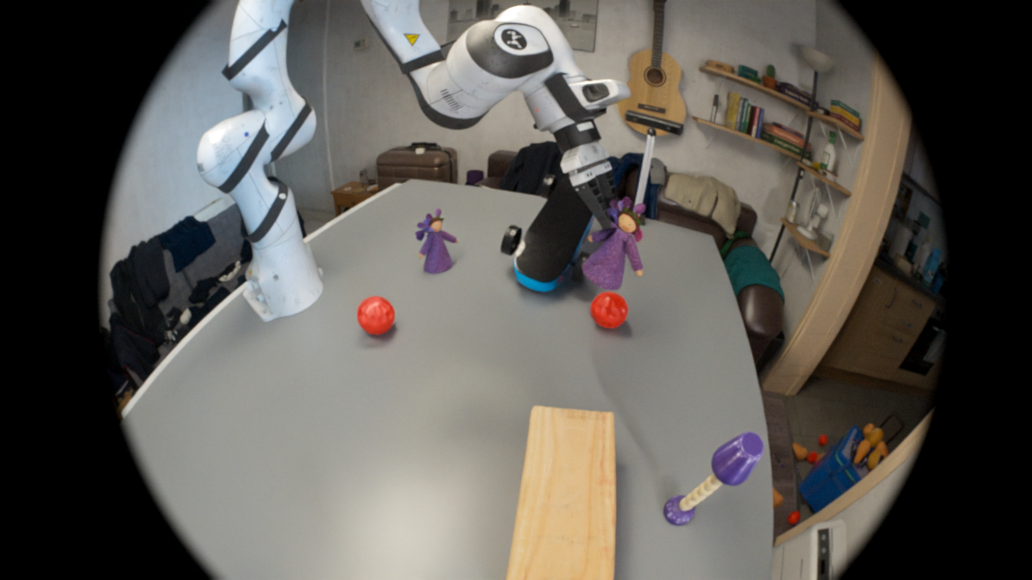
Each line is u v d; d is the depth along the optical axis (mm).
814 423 1254
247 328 498
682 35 1293
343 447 358
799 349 1288
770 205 1627
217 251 1378
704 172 1694
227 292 1212
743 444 218
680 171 1745
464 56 294
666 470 363
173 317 1000
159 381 328
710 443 392
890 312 1055
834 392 1412
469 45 285
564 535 229
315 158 2453
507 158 1849
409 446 377
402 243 785
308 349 484
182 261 1116
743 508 300
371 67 1896
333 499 295
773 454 1154
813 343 1240
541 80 356
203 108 1074
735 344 561
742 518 288
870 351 1225
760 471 341
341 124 2229
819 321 1173
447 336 544
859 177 802
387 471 343
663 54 1326
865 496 437
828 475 770
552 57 331
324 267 683
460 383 469
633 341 561
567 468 284
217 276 1315
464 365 497
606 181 441
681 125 759
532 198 1067
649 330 586
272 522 241
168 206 1062
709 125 1383
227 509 224
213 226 1323
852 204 875
